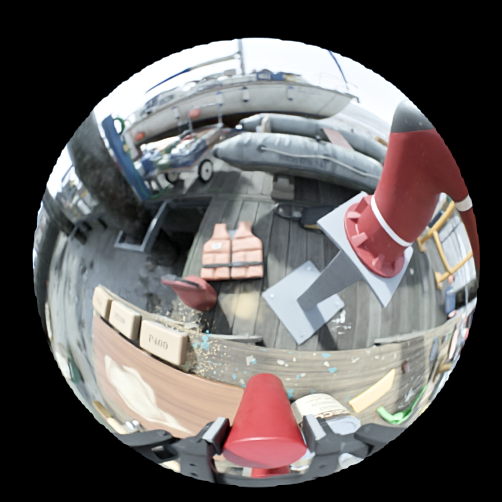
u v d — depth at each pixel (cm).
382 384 16.7
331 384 20.2
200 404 18.5
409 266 107.2
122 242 153.7
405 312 89.8
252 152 93.1
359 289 104.5
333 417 9.6
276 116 123.2
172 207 170.7
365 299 100.9
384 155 104.5
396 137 7.3
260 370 22.8
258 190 148.8
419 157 5.4
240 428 5.4
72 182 143.9
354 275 38.9
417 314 85.3
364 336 89.3
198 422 16.1
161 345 21.8
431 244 115.3
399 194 14.0
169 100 168.9
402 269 25.8
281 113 258.5
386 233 21.0
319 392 19.5
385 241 22.1
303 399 18.0
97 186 64.4
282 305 103.5
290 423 5.9
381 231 22.0
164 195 160.2
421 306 87.3
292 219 132.1
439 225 68.9
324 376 21.2
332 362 22.2
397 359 18.9
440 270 97.0
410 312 88.5
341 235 29.9
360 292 103.5
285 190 132.8
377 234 23.2
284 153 88.8
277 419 6.3
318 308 100.8
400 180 12.2
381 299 23.9
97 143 33.1
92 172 49.1
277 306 103.4
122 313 24.0
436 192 6.4
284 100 202.4
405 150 7.2
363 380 19.1
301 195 144.0
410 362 17.0
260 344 95.1
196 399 18.9
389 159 12.4
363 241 26.7
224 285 112.4
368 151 117.9
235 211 138.7
